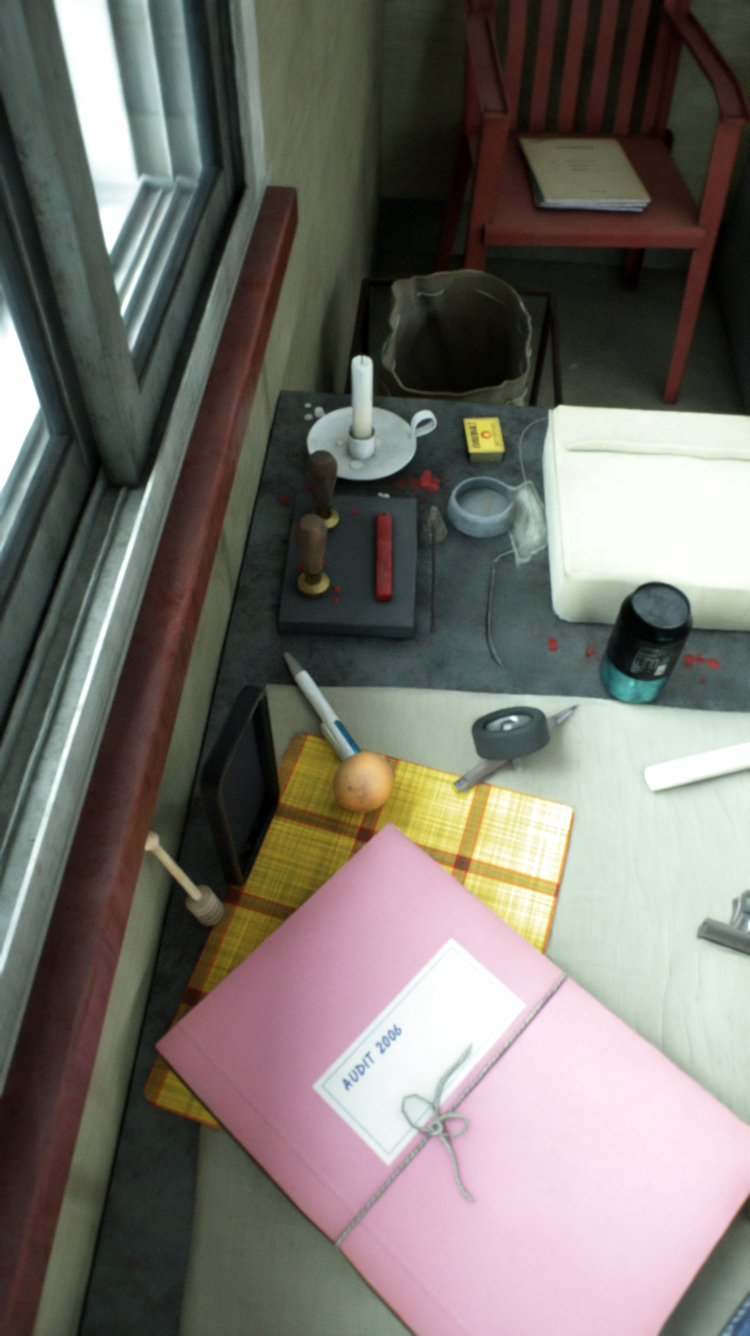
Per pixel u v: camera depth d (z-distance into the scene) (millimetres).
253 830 729
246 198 777
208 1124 612
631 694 796
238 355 710
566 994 629
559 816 747
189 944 684
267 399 979
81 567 556
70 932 449
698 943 690
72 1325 536
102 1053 565
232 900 701
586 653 844
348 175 1612
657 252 2538
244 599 873
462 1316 519
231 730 598
